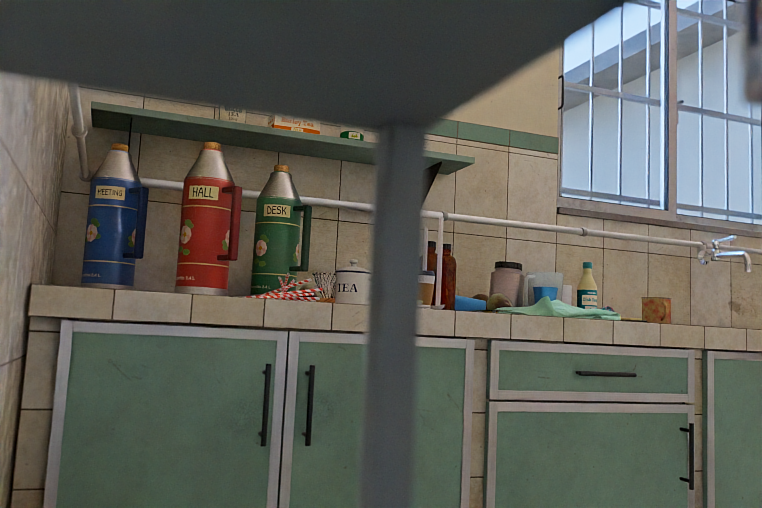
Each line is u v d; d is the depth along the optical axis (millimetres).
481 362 1739
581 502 1780
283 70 388
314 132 2103
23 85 1072
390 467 453
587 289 2388
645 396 1874
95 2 316
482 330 1703
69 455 1383
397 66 374
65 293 1388
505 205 2458
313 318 1559
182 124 1934
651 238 2581
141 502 1421
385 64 372
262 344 1534
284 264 1923
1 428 1175
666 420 1895
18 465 1369
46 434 1391
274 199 1934
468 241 2395
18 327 1282
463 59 360
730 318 2770
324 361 1579
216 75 400
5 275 1067
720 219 2963
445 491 1654
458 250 2378
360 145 2081
